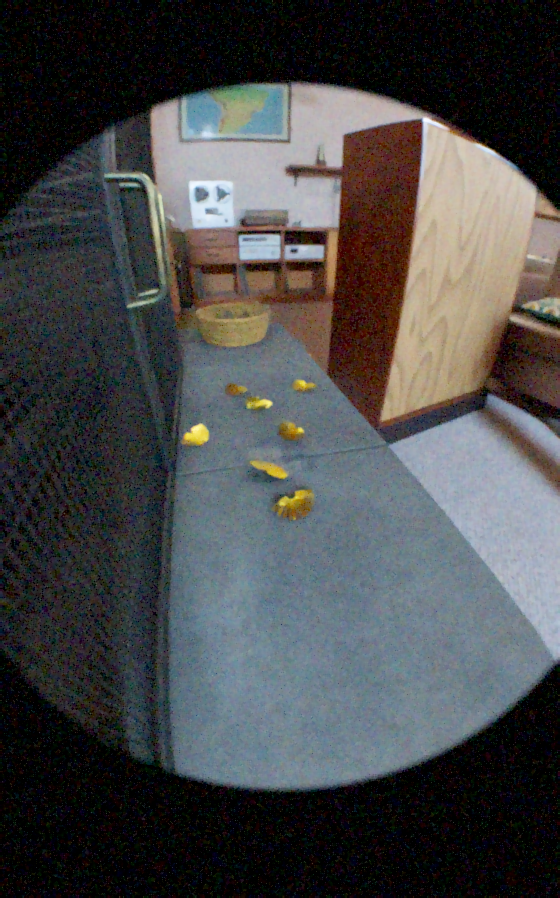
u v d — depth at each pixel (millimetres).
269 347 977
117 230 275
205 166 2885
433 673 253
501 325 1213
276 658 269
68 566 341
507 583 721
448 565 347
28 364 693
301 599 318
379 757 199
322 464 500
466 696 232
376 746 207
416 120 630
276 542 377
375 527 396
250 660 268
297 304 3399
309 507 424
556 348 1135
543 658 247
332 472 484
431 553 361
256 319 949
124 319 318
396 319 927
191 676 254
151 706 201
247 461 506
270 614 304
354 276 1029
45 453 398
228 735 217
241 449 533
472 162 739
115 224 269
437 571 341
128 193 348
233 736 216
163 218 316
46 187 503
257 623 297
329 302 3503
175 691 243
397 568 346
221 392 715
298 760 201
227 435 569
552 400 1228
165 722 207
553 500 951
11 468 109
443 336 1062
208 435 569
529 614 647
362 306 1039
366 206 886
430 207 763
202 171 2906
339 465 498
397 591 323
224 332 946
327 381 765
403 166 729
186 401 678
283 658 269
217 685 249
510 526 872
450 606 306
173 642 279
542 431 1302
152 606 267
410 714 226
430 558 356
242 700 240
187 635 285
